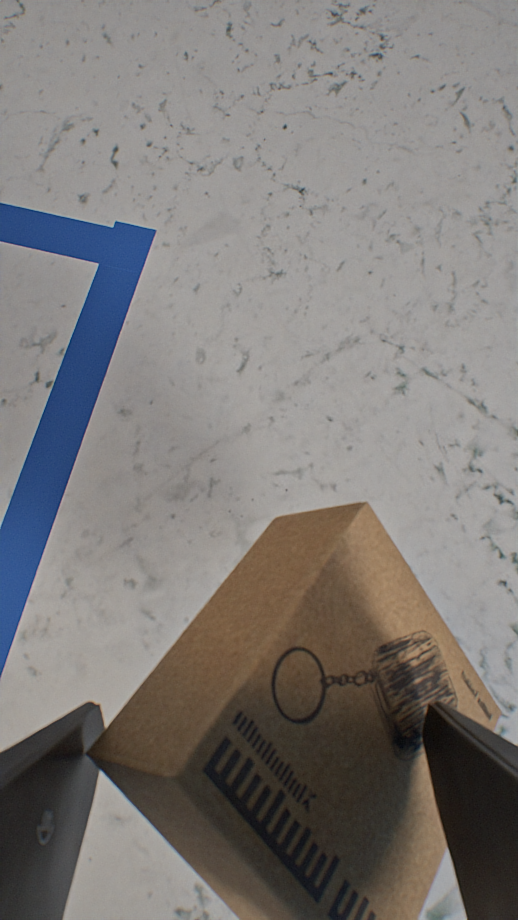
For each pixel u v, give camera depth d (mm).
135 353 327
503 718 279
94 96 375
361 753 135
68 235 347
